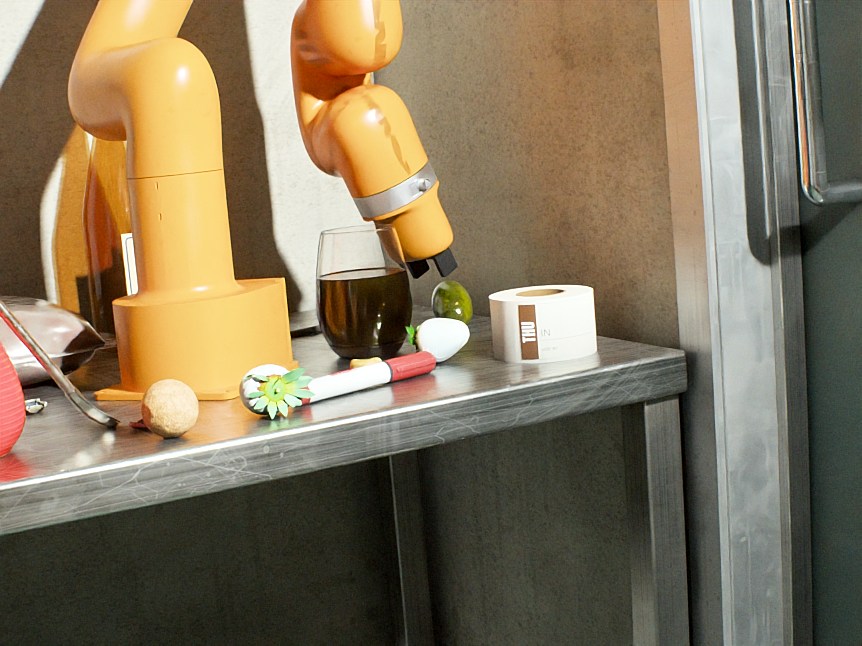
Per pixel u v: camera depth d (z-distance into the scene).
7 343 1.164
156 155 1.088
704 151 1.080
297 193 1.543
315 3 1.213
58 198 1.417
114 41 1.181
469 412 1.028
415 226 1.255
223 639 1.551
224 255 1.125
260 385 0.993
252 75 1.505
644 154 1.157
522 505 1.421
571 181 1.258
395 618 1.611
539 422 1.059
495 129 1.360
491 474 1.469
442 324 1.146
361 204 1.255
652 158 1.149
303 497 1.582
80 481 0.893
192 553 1.524
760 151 1.103
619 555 1.278
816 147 1.021
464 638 1.580
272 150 1.524
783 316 1.116
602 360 1.107
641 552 1.153
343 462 0.983
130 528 1.488
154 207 1.096
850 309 1.083
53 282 1.423
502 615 1.493
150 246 1.104
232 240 1.513
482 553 1.512
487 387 1.041
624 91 1.168
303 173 1.544
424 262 1.320
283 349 1.171
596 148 1.217
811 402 1.139
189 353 1.091
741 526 1.132
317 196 1.555
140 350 1.099
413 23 1.473
